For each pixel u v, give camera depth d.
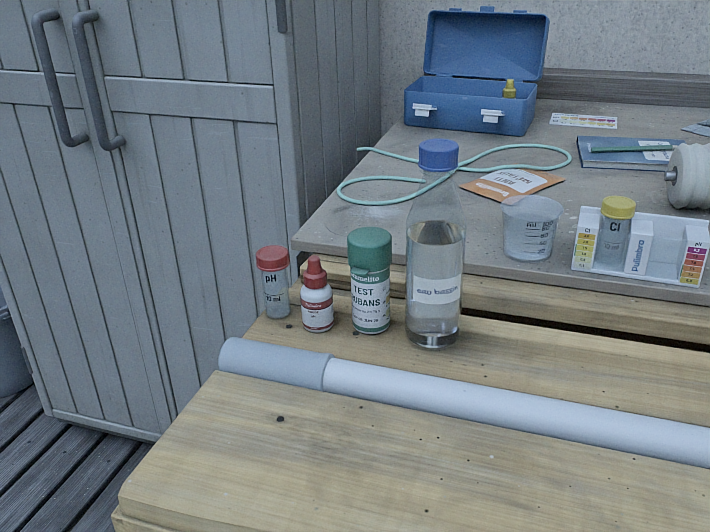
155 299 1.208
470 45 1.138
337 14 1.049
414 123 1.079
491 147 0.987
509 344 0.584
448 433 0.490
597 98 1.178
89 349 1.338
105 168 1.085
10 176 1.175
